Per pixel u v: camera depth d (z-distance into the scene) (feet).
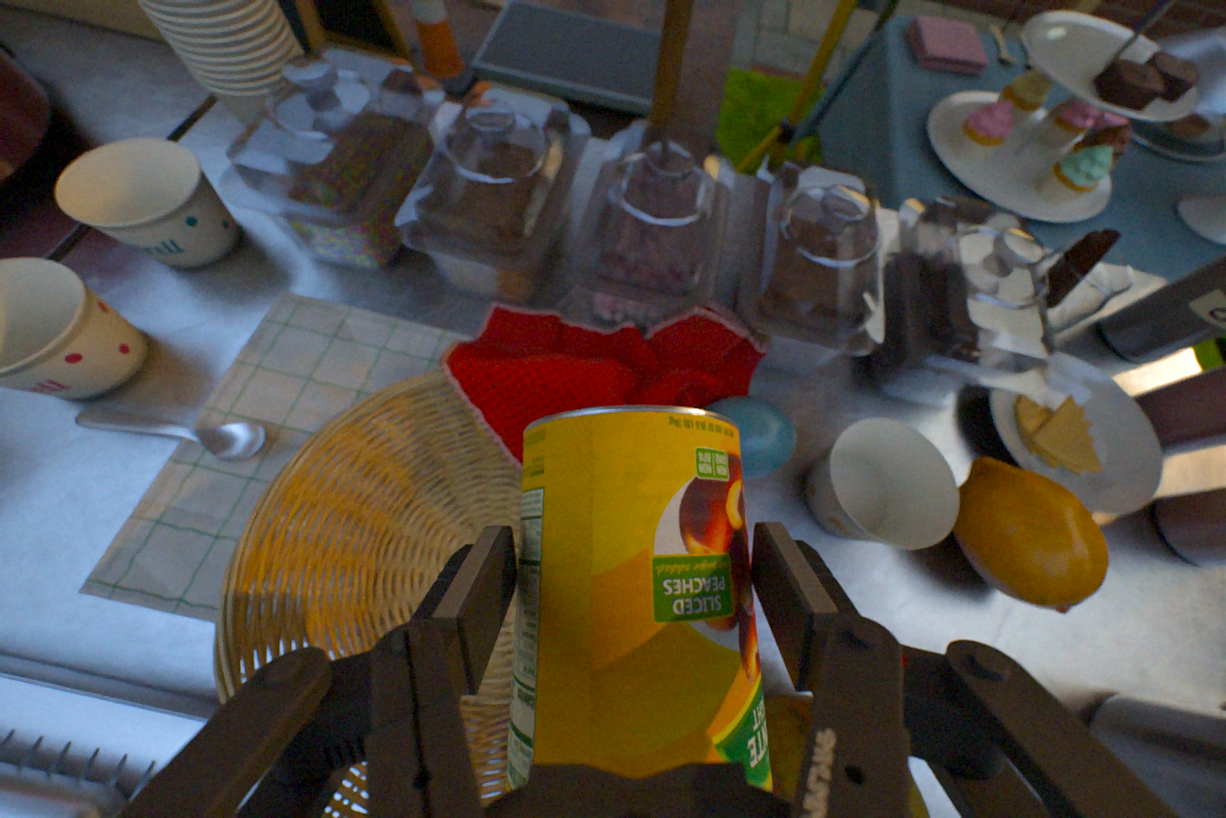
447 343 1.100
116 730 0.689
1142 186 2.289
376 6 4.277
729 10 7.135
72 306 0.972
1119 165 2.343
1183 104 1.774
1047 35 1.891
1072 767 0.189
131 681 0.774
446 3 6.378
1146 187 2.290
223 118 1.322
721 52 6.634
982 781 0.239
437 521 0.912
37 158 1.193
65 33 1.393
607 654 0.327
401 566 0.873
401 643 0.254
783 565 0.329
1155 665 0.975
